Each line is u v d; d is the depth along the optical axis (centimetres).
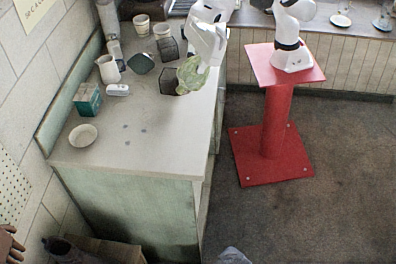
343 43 217.4
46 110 119.8
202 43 86.3
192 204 128.8
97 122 130.3
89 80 147.4
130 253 130.1
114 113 132.8
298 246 182.4
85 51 143.8
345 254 175.7
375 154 218.0
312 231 187.4
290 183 209.8
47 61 117.4
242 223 195.0
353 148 223.0
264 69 167.0
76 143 123.6
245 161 221.9
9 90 97.2
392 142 223.2
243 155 225.1
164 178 117.7
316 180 209.4
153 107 133.3
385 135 227.8
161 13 170.6
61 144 124.4
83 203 144.0
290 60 162.0
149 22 174.9
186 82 93.1
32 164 112.6
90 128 126.6
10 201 96.8
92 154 120.2
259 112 250.9
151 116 130.2
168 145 120.5
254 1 85.0
